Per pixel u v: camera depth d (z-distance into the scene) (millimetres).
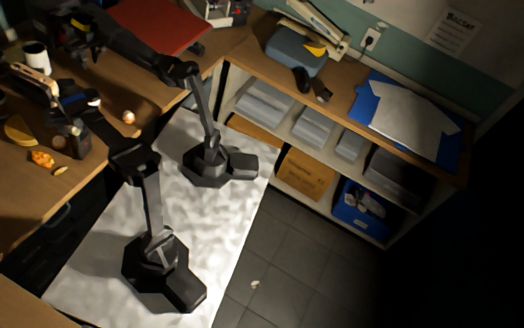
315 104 1803
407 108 1961
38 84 1306
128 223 1242
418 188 2156
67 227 1397
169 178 1387
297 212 2464
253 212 1394
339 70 2026
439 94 2053
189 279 1130
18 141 1245
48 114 1080
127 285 1125
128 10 1632
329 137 2225
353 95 1924
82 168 1277
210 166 1367
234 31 1988
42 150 1278
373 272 2338
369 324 2128
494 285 2522
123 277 1136
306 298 2124
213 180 1422
